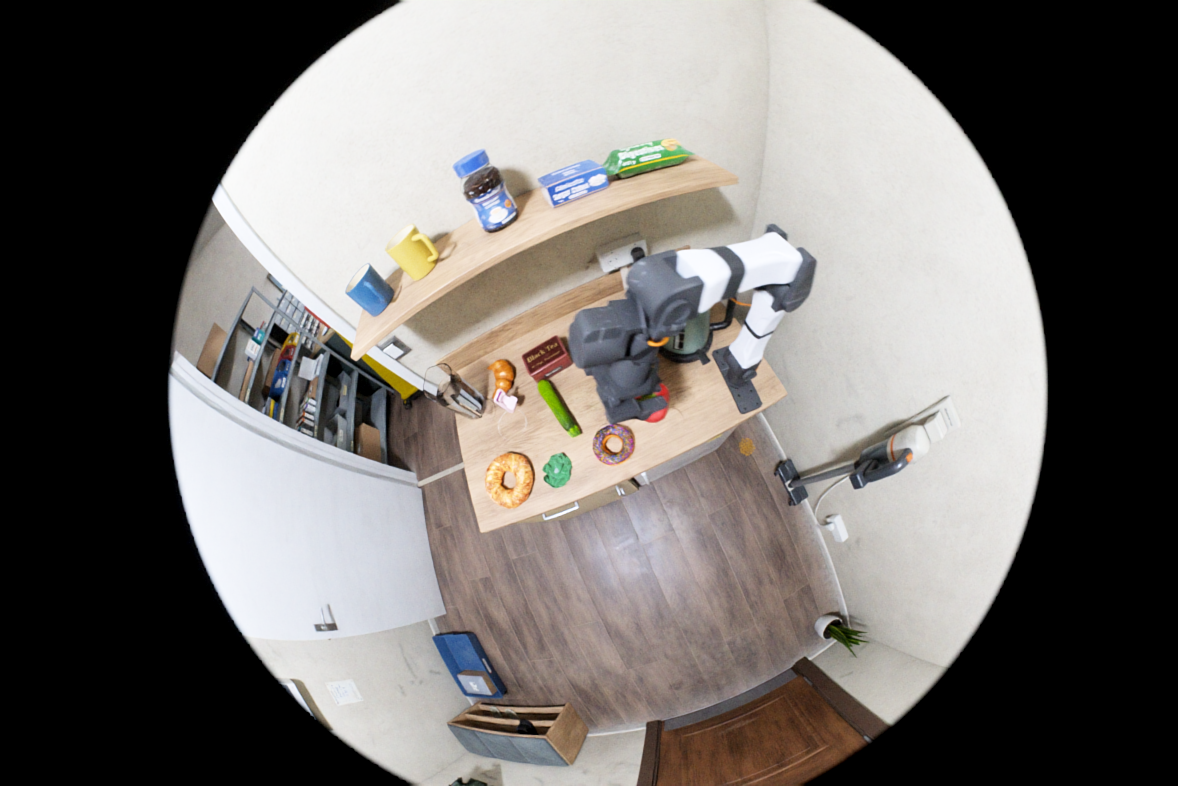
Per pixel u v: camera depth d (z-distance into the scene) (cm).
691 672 96.4
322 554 66.8
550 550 142.2
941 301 26.3
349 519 95.9
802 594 103.1
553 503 68.3
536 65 25.4
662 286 27.5
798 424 112.4
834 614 89.3
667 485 147.0
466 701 87.7
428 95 22.0
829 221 50.9
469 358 89.4
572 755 51.6
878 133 18.1
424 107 24.0
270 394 81.6
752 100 38.8
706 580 121.2
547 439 75.7
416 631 105.9
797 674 70.2
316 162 17.6
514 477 72.9
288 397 111.3
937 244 21.1
